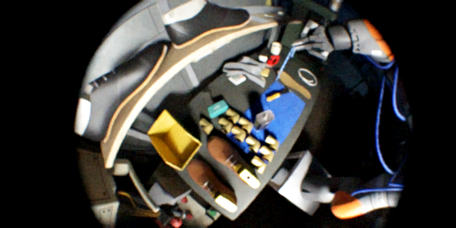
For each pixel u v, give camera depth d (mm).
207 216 478
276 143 452
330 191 398
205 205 536
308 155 680
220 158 407
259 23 233
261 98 548
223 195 341
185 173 431
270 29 737
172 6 127
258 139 489
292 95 571
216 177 438
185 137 466
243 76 562
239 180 441
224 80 574
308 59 788
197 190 415
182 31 129
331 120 1578
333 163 1363
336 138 1489
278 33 898
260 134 496
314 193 484
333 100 1728
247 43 724
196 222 480
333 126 1548
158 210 205
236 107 530
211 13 130
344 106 1735
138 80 116
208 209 493
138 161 535
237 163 381
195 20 125
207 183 357
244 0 289
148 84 140
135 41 138
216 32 195
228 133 467
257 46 867
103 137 86
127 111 123
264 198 1199
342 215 217
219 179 437
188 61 174
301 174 642
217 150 417
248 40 696
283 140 495
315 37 150
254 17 257
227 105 530
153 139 363
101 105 63
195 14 112
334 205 280
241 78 560
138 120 404
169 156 380
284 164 1085
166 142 452
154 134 384
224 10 141
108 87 65
